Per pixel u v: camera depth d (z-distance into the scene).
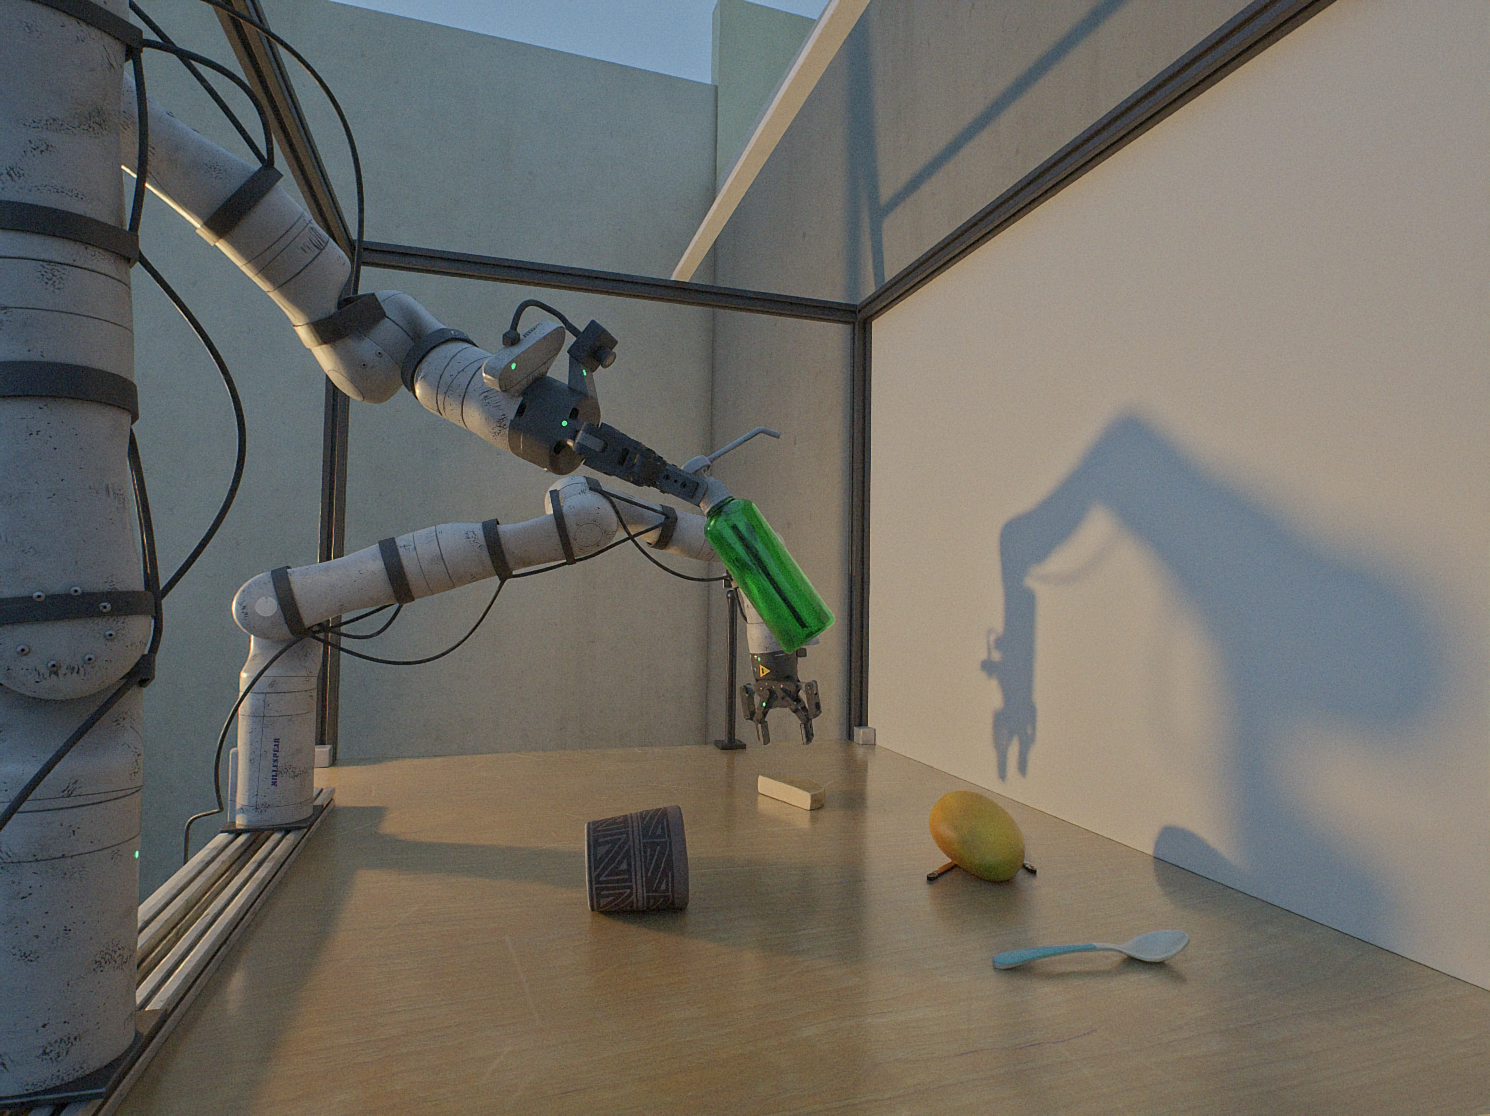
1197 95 1.042
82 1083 0.491
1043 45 1.438
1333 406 0.865
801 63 1.059
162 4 2.774
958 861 1.002
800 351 2.479
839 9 0.956
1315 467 0.883
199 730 2.746
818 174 2.385
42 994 0.485
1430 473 0.771
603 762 1.629
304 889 0.917
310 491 2.883
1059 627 1.280
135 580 0.517
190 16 2.801
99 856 0.509
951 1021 0.657
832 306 1.925
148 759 2.695
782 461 2.596
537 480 3.144
